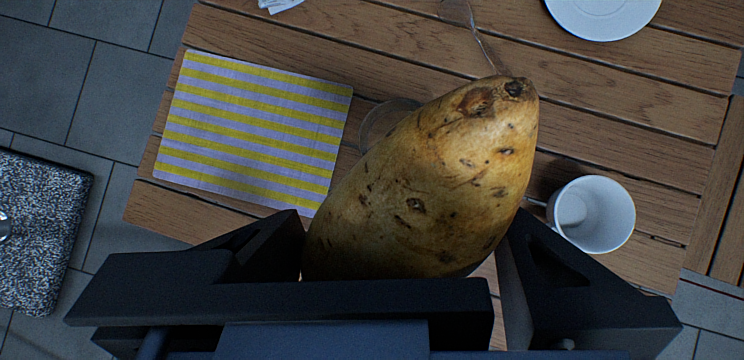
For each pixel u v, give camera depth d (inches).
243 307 2.77
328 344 2.57
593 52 17.83
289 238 4.68
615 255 17.21
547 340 3.44
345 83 18.56
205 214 18.65
